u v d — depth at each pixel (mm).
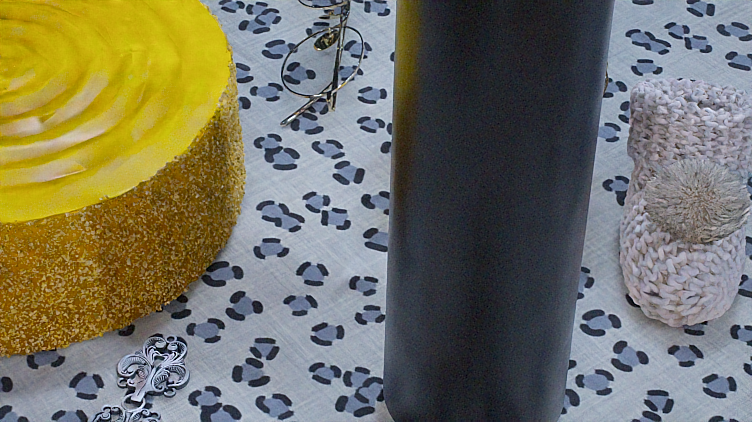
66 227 746
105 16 840
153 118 789
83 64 814
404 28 631
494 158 638
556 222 667
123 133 779
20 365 776
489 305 684
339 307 806
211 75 812
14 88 799
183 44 829
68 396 764
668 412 765
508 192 649
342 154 881
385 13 965
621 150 888
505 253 667
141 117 787
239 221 845
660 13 971
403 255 692
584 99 637
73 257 756
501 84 618
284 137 890
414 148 654
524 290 682
